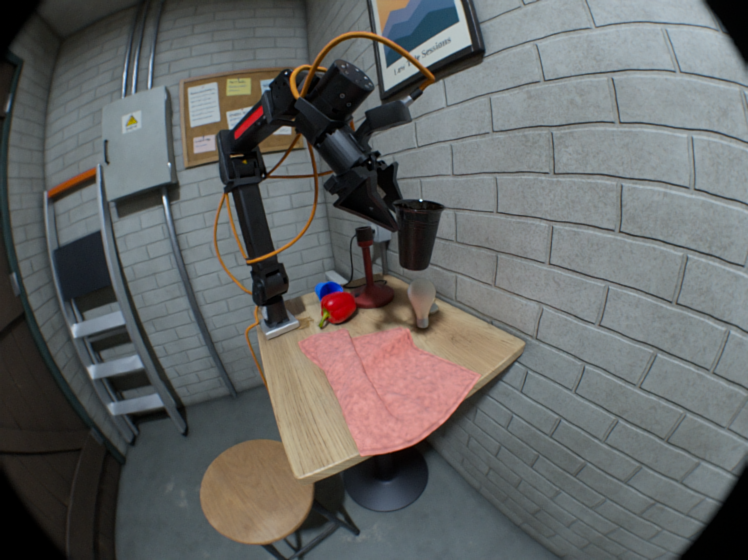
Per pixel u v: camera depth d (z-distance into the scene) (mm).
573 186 288
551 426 381
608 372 272
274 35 915
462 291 569
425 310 506
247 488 398
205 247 1055
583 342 316
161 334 1005
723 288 92
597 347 292
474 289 533
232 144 427
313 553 468
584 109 229
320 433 300
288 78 277
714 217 98
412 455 856
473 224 492
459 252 549
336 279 1209
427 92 485
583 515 256
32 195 382
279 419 324
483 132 402
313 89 262
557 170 303
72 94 430
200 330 1083
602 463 255
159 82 718
